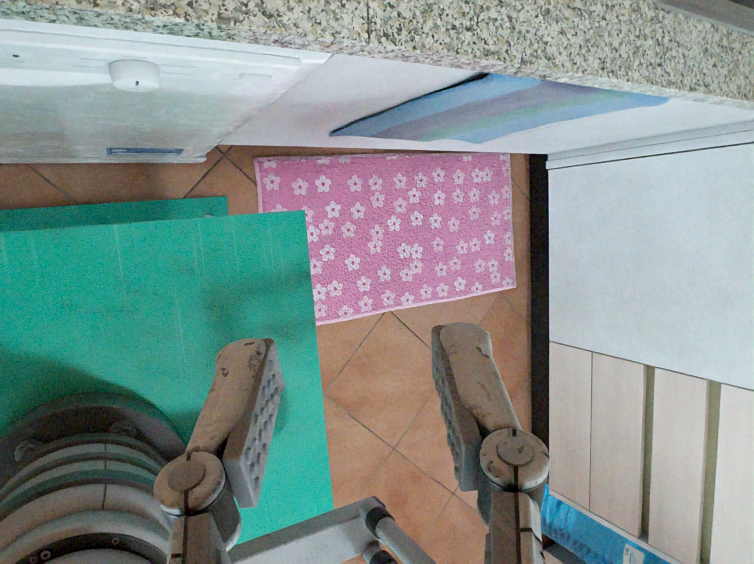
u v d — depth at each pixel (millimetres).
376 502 478
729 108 901
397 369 1521
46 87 508
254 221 584
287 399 622
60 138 786
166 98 583
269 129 933
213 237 563
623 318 1362
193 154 1045
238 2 389
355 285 1423
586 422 1507
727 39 713
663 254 1244
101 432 484
